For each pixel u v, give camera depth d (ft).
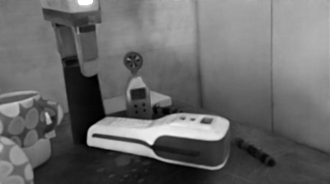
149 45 4.677
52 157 1.435
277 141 1.373
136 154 1.371
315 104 3.448
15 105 1.244
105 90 4.387
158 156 1.233
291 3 3.456
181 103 2.142
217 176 1.118
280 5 3.588
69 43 1.584
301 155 1.226
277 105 3.932
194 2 5.027
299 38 3.452
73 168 1.298
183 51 5.060
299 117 3.673
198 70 5.307
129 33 4.457
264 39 3.898
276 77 3.851
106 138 1.361
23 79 3.769
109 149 1.457
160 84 4.905
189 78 5.223
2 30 3.573
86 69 1.456
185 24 4.995
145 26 4.587
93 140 1.402
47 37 3.844
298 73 3.556
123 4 4.336
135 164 1.275
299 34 3.442
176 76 5.060
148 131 1.260
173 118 1.279
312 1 3.237
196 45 5.194
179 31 4.950
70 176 1.231
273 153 1.261
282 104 3.857
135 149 1.315
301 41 3.438
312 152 1.244
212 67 4.994
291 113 3.763
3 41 3.594
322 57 3.260
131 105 1.732
